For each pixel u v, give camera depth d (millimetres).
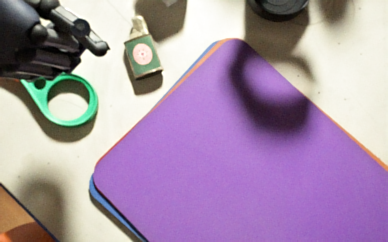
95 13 589
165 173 539
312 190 537
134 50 565
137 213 529
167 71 574
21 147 552
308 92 571
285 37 586
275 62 579
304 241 525
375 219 531
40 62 438
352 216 532
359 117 565
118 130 558
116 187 535
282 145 548
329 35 587
